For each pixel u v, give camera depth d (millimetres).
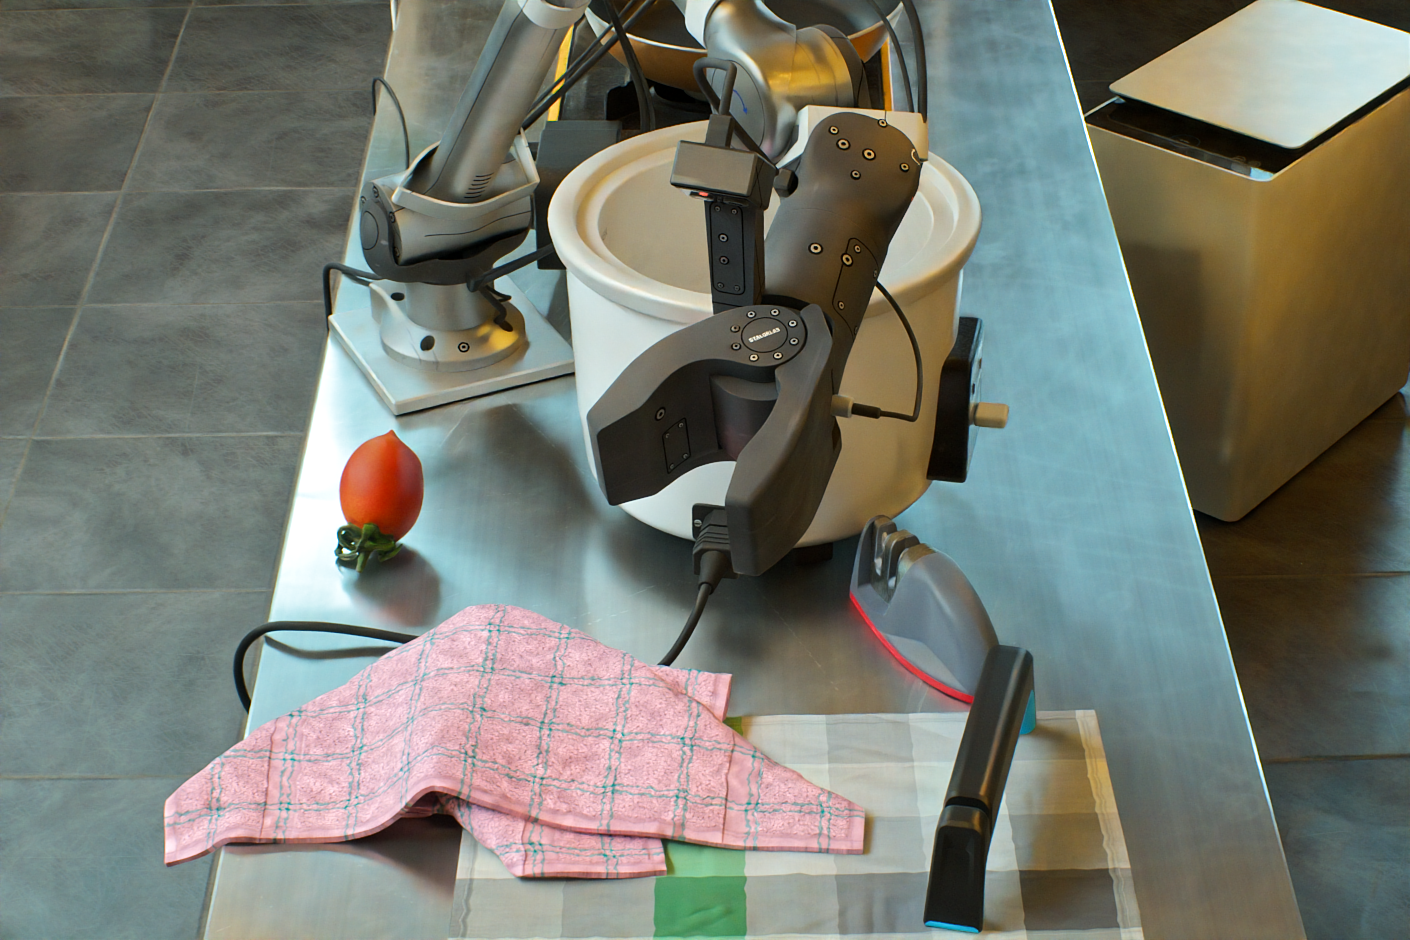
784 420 1471
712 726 1708
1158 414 2065
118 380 3729
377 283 2152
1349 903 2843
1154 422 2056
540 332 2145
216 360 3772
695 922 1600
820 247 1555
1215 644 1825
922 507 1963
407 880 1633
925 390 1855
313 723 1740
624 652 1751
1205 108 3302
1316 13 3539
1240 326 3282
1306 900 2848
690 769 1684
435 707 1696
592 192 1907
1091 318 2186
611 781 1674
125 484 3515
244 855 1651
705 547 1811
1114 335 2163
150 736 3084
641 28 2360
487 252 2086
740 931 1594
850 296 1553
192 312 3883
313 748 1721
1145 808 1685
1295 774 3021
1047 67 2578
